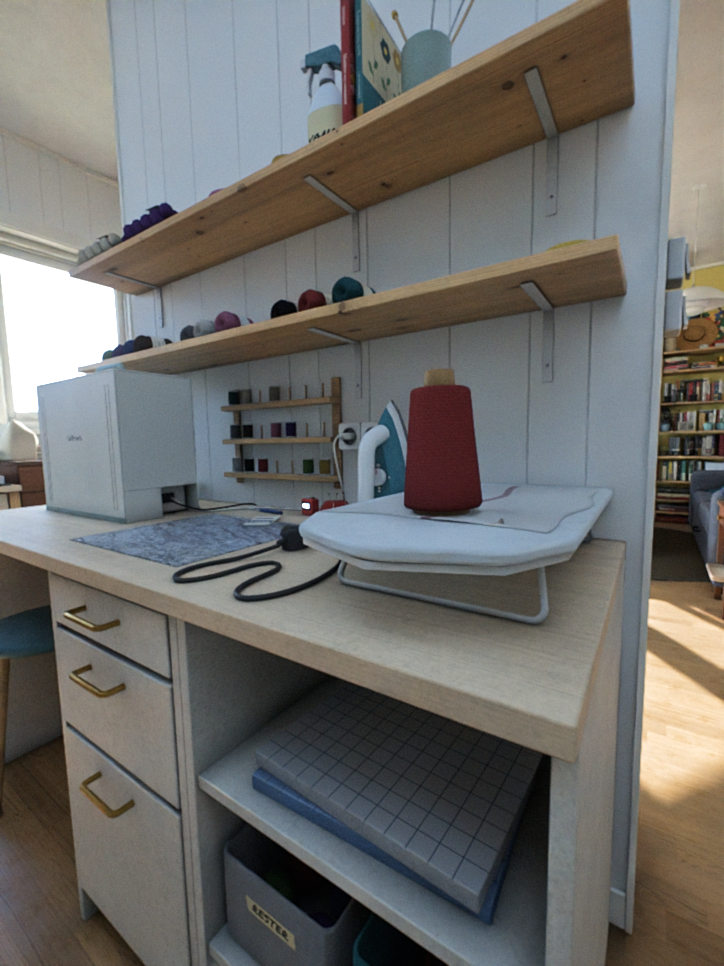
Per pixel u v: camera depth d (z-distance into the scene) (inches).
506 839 16.97
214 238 43.19
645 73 26.46
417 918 15.44
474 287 25.94
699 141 98.92
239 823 24.82
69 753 31.14
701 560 122.79
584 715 11.91
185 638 21.41
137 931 27.56
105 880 29.67
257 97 44.04
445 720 23.85
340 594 19.93
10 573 48.97
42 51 73.18
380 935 20.41
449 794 18.88
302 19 40.08
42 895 34.84
